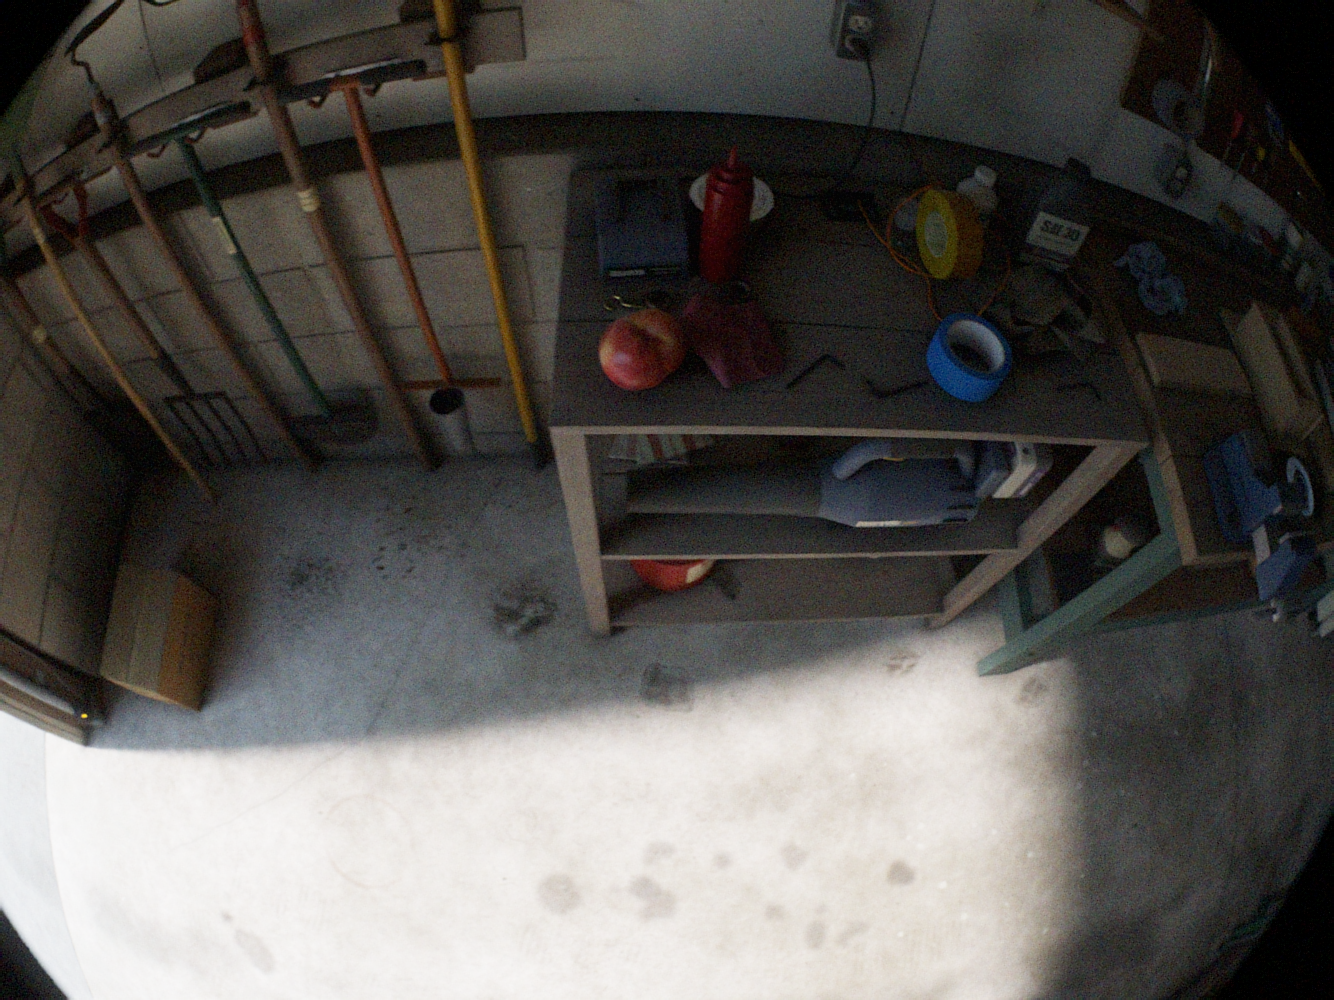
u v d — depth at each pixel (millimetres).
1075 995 1186
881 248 936
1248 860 1247
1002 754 1502
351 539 1723
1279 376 776
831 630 1638
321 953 1289
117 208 1003
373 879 1383
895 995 1262
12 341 1092
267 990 1221
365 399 1564
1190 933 1186
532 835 1445
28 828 1280
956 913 1343
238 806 1430
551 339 1398
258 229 1052
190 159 794
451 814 1458
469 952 1322
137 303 1161
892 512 1103
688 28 860
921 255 928
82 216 822
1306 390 768
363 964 1288
